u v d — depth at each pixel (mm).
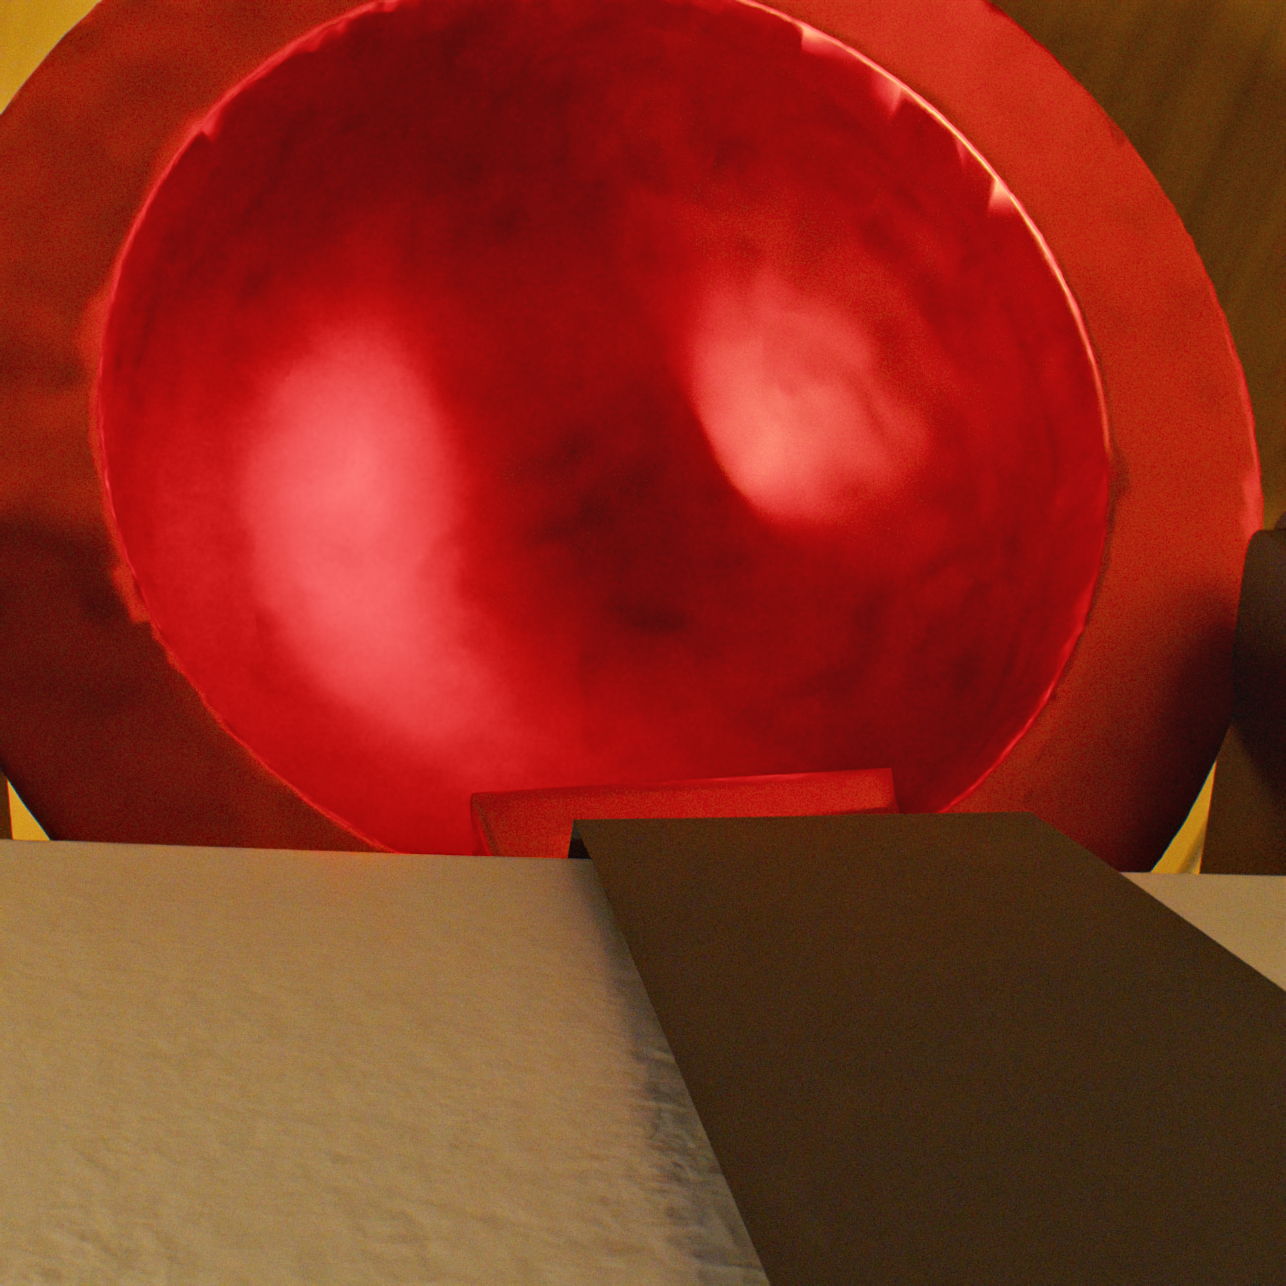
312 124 131
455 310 154
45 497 107
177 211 121
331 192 140
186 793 103
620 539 161
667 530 161
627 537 161
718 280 154
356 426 154
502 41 132
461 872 51
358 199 143
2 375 108
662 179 148
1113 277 127
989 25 132
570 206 151
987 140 128
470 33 130
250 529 146
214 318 138
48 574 105
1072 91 131
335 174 139
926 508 148
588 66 137
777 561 157
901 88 128
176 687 105
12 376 108
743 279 153
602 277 155
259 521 147
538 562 160
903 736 141
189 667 133
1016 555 136
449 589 158
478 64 134
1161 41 224
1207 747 117
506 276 154
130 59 117
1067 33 221
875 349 149
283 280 143
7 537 105
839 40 128
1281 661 110
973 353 140
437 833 143
